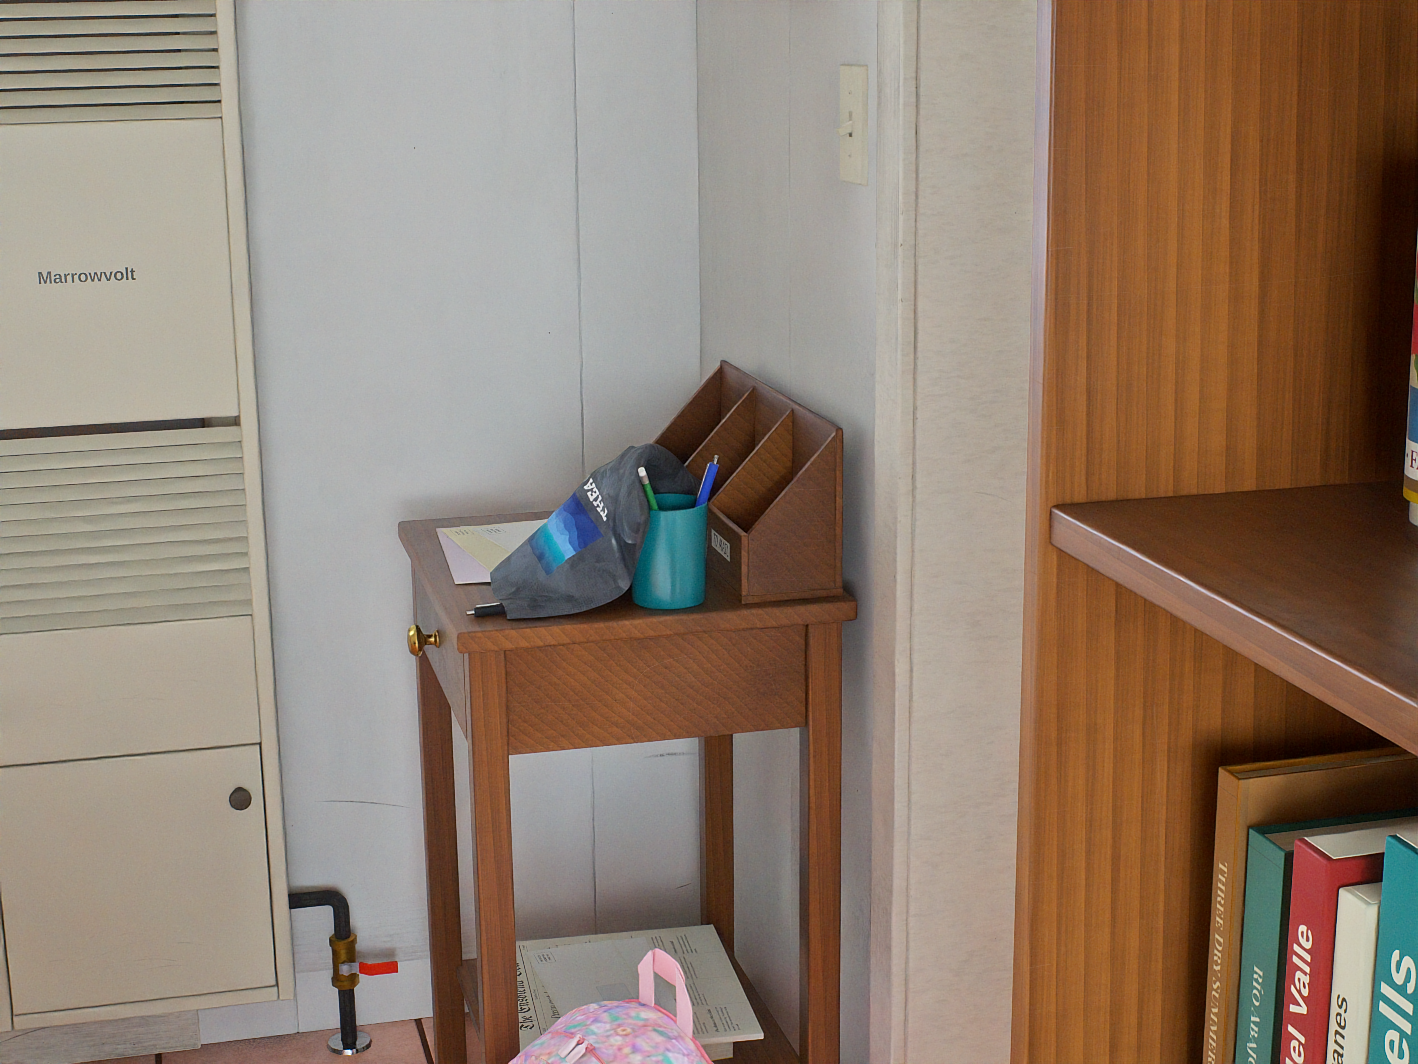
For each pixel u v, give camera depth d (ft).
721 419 8.240
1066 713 3.130
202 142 7.820
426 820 8.246
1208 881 3.262
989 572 6.676
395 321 8.646
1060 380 3.005
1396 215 3.081
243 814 8.448
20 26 7.601
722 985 7.916
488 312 8.735
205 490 8.124
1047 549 3.060
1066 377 3.006
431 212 8.581
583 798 9.335
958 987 6.995
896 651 6.683
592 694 6.858
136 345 7.927
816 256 7.355
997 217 6.411
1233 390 3.078
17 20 7.663
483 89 8.521
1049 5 2.884
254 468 8.144
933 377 6.477
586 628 6.725
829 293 7.244
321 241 8.496
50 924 8.349
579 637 6.726
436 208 8.583
